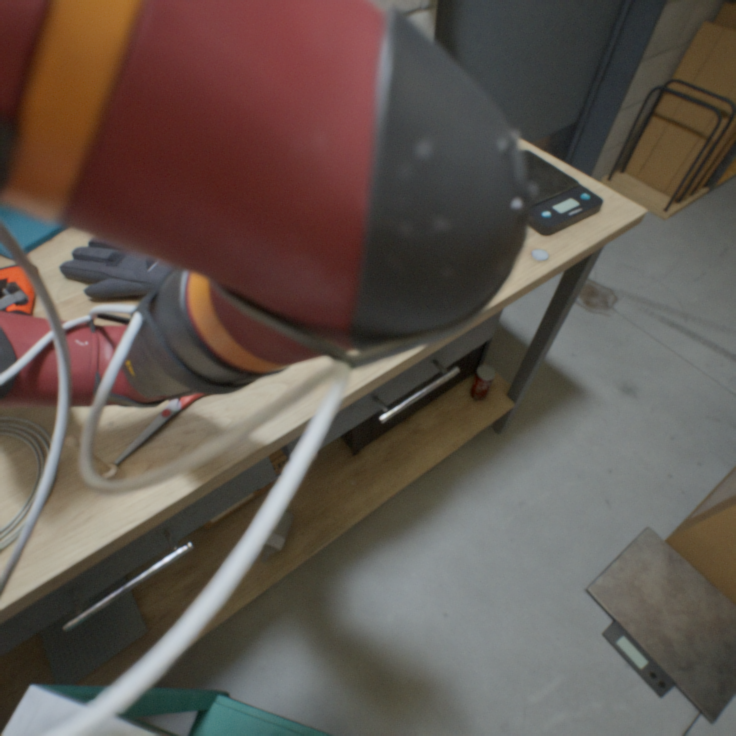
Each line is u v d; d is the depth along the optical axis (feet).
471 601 4.278
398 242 0.451
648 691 3.895
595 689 3.900
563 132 7.282
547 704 3.839
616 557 4.509
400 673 3.956
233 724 3.360
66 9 0.274
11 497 1.794
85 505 1.778
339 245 0.444
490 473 4.997
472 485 4.919
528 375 4.260
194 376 0.997
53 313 0.810
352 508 4.038
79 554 1.675
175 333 0.918
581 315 6.315
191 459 0.614
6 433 1.938
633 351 5.964
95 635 3.475
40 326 1.363
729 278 6.746
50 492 1.800
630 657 3.982
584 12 5.762
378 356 0.601
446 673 3.958
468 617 4.203
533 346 4.002
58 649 3.422
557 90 6.484
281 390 2.083
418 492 4.871
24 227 2.682
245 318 0.745
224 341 0.838
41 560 1.662
